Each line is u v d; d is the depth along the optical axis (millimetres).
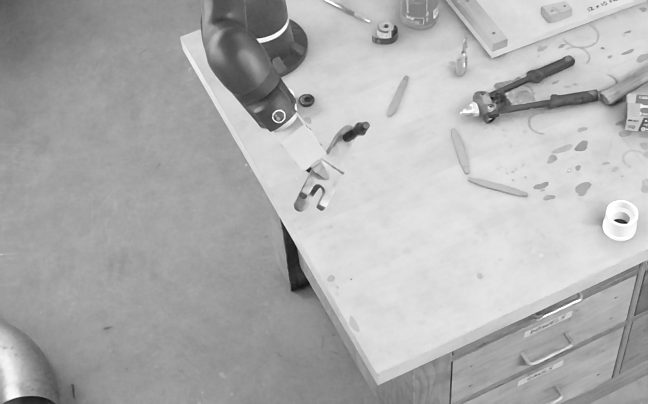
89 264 3437
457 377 2503
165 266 3414
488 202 2378
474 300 2235
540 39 2655
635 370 2909
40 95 3888
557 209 2355
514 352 2539
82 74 3935
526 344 2537
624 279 2531
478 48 2654
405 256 2310
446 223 2353
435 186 2414
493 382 2596
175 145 3704
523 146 2464
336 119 2547
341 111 2561
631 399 3038
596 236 2307
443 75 2608
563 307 2412
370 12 2751
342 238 2348
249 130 2545
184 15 4081
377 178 2437
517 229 2331
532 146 2463
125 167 3662
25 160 3711
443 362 2426
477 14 2662
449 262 2293
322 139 2514
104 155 3700
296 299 3312
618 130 2474
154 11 4106
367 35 2703
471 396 2596
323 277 2292
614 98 2504
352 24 2730
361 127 2105
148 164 3663
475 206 2374
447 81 2596
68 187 3628
